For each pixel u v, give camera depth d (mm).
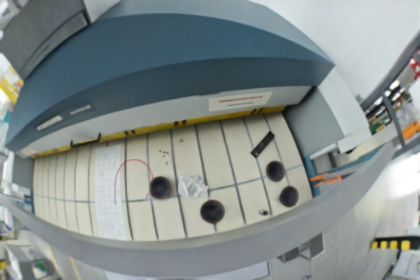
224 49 374
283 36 390
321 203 164
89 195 630
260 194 688
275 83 532
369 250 815
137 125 606
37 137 391
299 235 145
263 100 635
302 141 817
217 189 697
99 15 289
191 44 357
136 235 567
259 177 727
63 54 269
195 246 143
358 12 293
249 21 387
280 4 1055
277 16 595
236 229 186
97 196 632
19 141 295
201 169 741
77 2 150
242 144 808
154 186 663
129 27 309
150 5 354
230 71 438
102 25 283
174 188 692
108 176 691
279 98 643
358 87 615
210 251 140
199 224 619
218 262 133
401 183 1299
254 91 560
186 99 525
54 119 360
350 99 575
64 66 285
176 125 800
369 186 166
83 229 521
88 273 808
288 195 672
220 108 632
